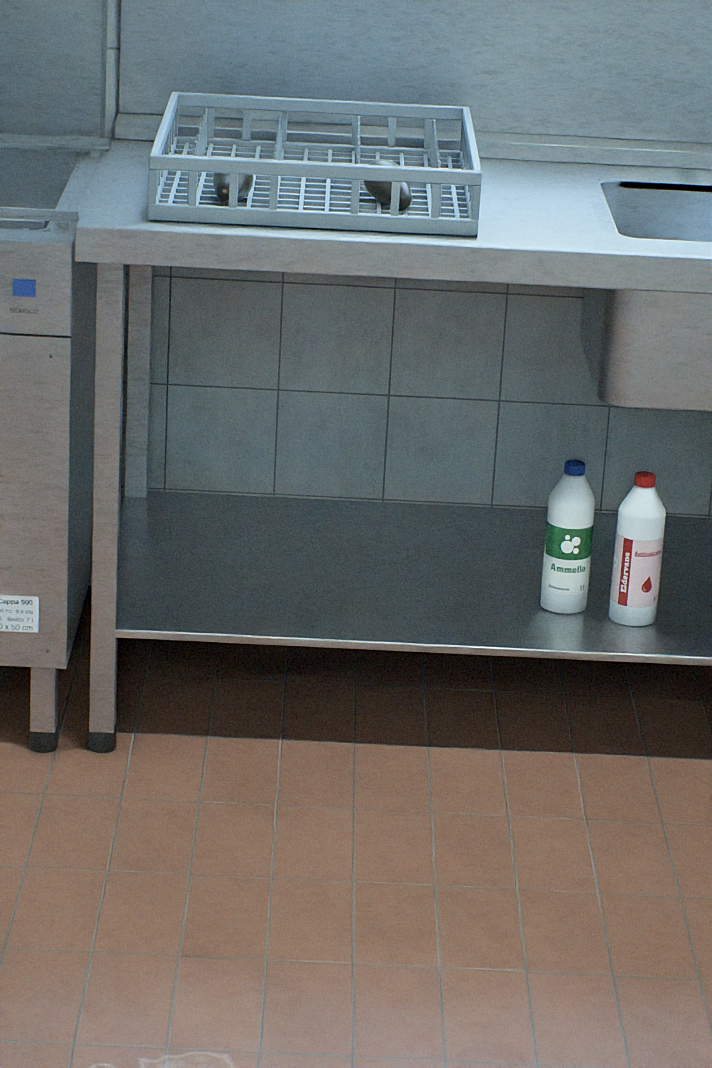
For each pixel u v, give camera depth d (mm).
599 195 4319
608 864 3976
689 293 4075
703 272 3928
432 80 4572
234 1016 3509
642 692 4590
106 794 4109
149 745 4284
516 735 4395
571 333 4746
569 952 3718
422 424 4806
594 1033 3517
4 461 4035
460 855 3978
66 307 3946
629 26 4539
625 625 4301
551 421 4804
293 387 4781
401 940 3725
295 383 4779
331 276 4709
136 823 4022
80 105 4515
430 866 3940
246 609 4281
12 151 4497
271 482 4845
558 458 4829
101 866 3886
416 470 4837
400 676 4600
